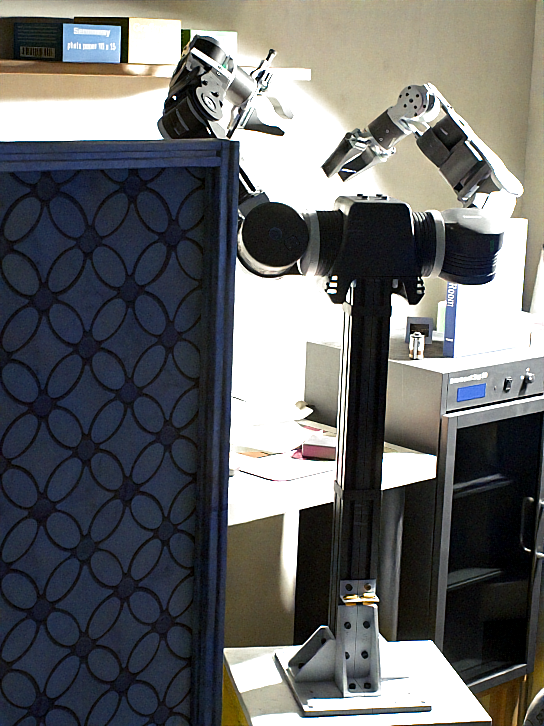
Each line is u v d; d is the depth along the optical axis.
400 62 3.247
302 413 2.848
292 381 3.195
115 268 1.162
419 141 2.558
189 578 1.270
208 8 2.873
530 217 3.595
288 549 3.275
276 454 2.578
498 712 2.945
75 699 1.209
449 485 2.653
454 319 2.735
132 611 1.233
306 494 2.411
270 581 3.254
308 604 2.935
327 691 2.361
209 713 1.285
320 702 2.320
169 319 1.206
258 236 2.219
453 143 2.540
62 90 2.685
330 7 3.083
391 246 2.249
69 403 1.154
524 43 3.512
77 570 1.187
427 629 2.710
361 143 2.587
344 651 2.353
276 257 2.218
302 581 2.941
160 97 2.833
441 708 2.339
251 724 2.267
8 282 1.098
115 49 2.500
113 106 2.765
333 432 2.753
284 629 3.310
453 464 2.650
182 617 1.272
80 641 1.202
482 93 3.443
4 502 1.129
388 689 2.377
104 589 1.209
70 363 1.148
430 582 2.693
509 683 2.908
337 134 3.158
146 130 2.825
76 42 2.452
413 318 2.871
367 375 2.309
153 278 1.188
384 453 2.611
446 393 2.633
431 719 2.299
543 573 2.935
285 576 3.283
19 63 2.328
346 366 2.320
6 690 1.161
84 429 1.168
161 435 1.222
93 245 1.144
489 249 2.281
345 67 3.141
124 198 1.156
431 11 3.284
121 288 1.169
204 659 1.273
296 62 3.047
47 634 1.178
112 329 1.170
